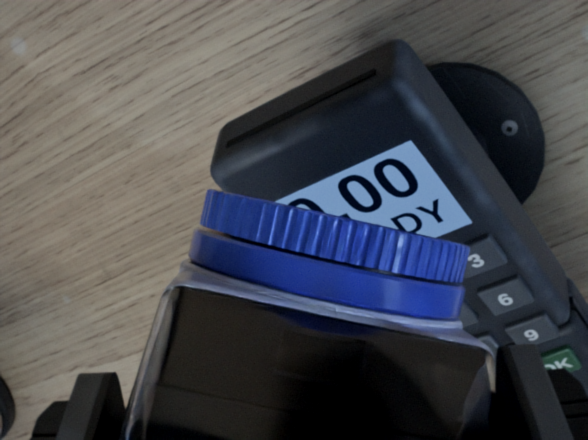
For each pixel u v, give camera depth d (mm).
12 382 616
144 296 545
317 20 436
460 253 202
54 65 488
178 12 453
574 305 364
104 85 485
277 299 183
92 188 519
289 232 189
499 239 326
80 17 470
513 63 419
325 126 300
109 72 480
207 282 185
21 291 573
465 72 420
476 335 363
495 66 422
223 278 193
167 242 522
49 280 561
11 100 506
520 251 331
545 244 356
